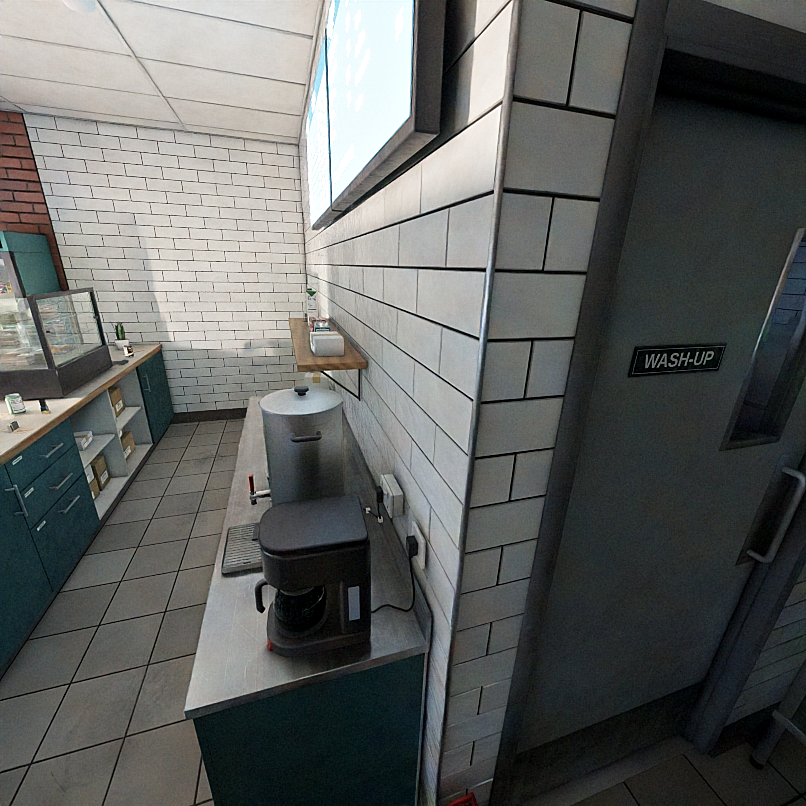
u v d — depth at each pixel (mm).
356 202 1381
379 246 1121
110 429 2897
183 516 2778
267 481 1603
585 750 1341
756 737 1547
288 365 4527
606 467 874
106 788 1342
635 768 1436
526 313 587
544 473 716
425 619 916
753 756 1456
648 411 853
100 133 3355
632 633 1165
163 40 2075
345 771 1007
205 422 4406
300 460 1056
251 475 1142
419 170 774
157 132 3465
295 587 818
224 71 2387
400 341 994
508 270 557
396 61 625
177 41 2080
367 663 891
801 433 1070
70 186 3414
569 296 600
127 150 3447
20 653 1788
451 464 734
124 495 3004
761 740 1427
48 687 1651
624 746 1430
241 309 4170
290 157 3832
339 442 1131
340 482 1176
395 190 935
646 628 1180
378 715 969
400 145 653
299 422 1017
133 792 1334
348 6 922
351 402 1860
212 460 3571
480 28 521
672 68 558
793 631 1351
